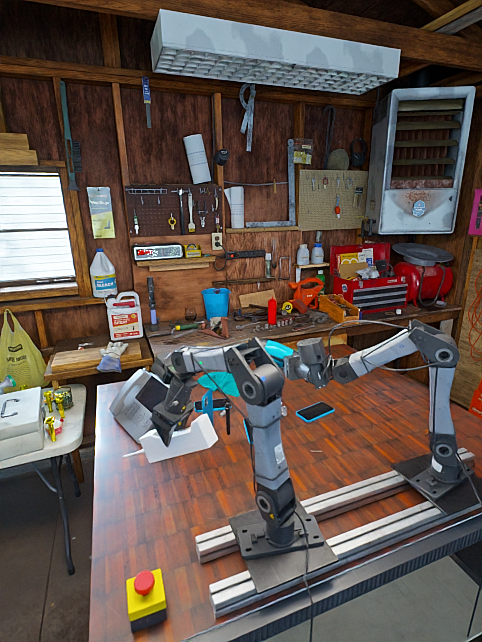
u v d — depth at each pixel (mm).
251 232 2643
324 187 2639
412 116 2386
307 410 1386
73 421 1672
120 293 2212
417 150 2416
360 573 781
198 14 1532
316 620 1303
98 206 2195
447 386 881
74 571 1725
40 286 2217
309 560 760
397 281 2590
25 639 1464
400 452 1155
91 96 2065
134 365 1938
